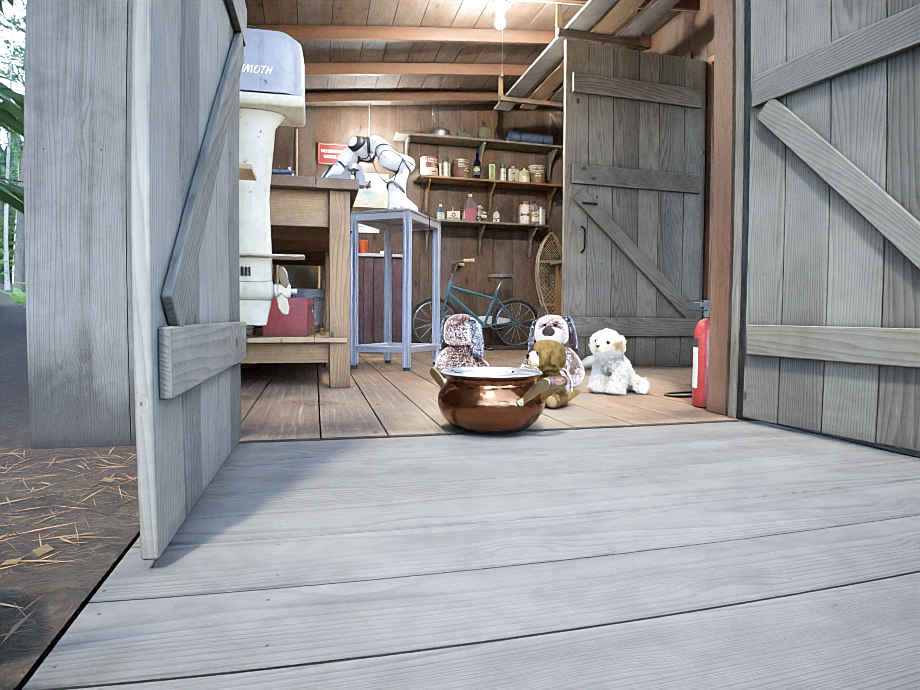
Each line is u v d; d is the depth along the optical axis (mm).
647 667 516
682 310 3796
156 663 510
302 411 1912
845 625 580
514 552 778
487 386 1495
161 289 723
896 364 1323
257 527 858
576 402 2172
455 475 1159
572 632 577
